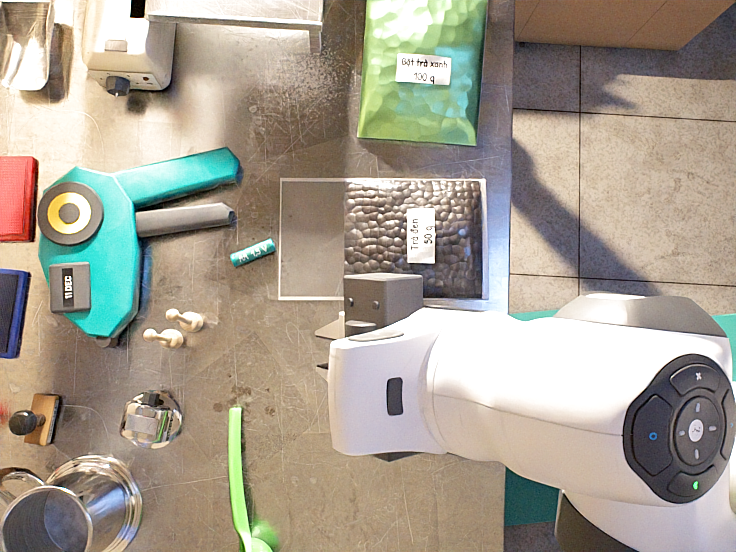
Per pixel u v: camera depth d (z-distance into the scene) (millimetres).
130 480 758
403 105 807
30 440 752
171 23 811
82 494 666
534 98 1738
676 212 1707
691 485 328
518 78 1744
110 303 753
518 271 1675
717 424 335
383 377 404
